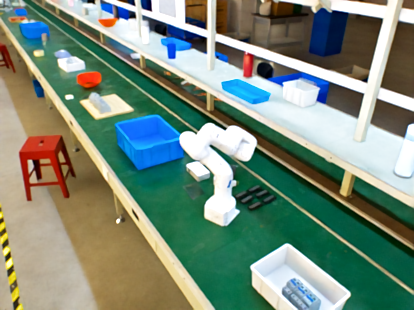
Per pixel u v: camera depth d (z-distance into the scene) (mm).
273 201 1799
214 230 1604
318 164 2123
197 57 2908
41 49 4361
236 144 1494
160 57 2885
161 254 1636
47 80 3355
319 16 7033
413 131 1303
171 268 1562
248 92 2200
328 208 1759
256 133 2468
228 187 1589
